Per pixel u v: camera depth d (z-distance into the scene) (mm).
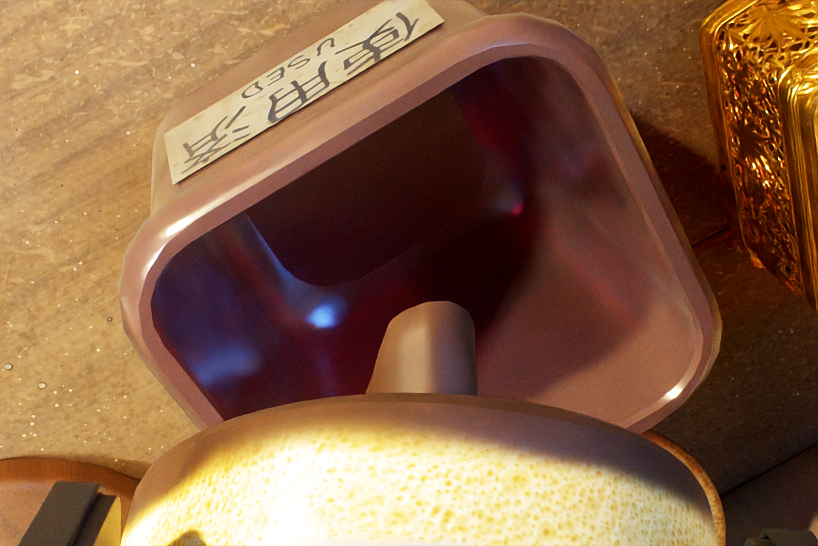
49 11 380
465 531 152
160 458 178
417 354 202
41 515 146
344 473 155
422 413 159
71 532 143
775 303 501
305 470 157
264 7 395
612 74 436
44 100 392
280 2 396
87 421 448
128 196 413
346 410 159
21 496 435
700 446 527
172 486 170
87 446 452
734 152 429
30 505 436
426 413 159
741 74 399
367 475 155
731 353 508
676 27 434
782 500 525
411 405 160
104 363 439
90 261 420
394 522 152
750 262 489
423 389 199
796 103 367
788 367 518
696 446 526
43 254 415
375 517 152
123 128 402
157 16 388
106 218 414
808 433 538
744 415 525
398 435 157
